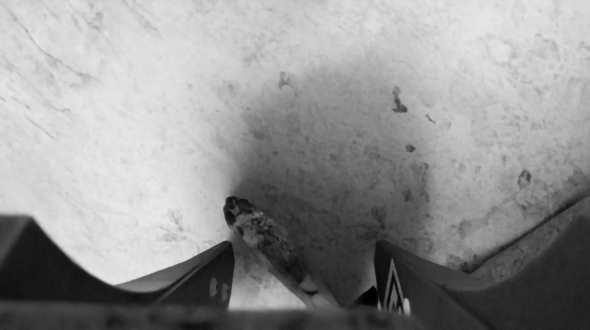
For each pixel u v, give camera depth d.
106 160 0.155
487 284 0.088
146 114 0.150
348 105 0.149
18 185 0.158
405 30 0.142
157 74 0.146
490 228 0.161
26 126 0.152
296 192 0.158
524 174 0.155
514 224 0.161
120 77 0.147
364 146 0.153
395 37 0.142
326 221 0.161
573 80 0.145
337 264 0.166
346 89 0.147
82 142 0.153
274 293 0.169
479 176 0.155
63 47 0.144
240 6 0.140
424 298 0.099
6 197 0.159
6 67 0.146
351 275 0.167
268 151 0.154
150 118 0.151
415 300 0.106
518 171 0.155
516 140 0.152
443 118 0.150
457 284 0.089
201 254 0.129
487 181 0.156
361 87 0.147
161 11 0.141
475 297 0.074
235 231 0.150
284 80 0.147
